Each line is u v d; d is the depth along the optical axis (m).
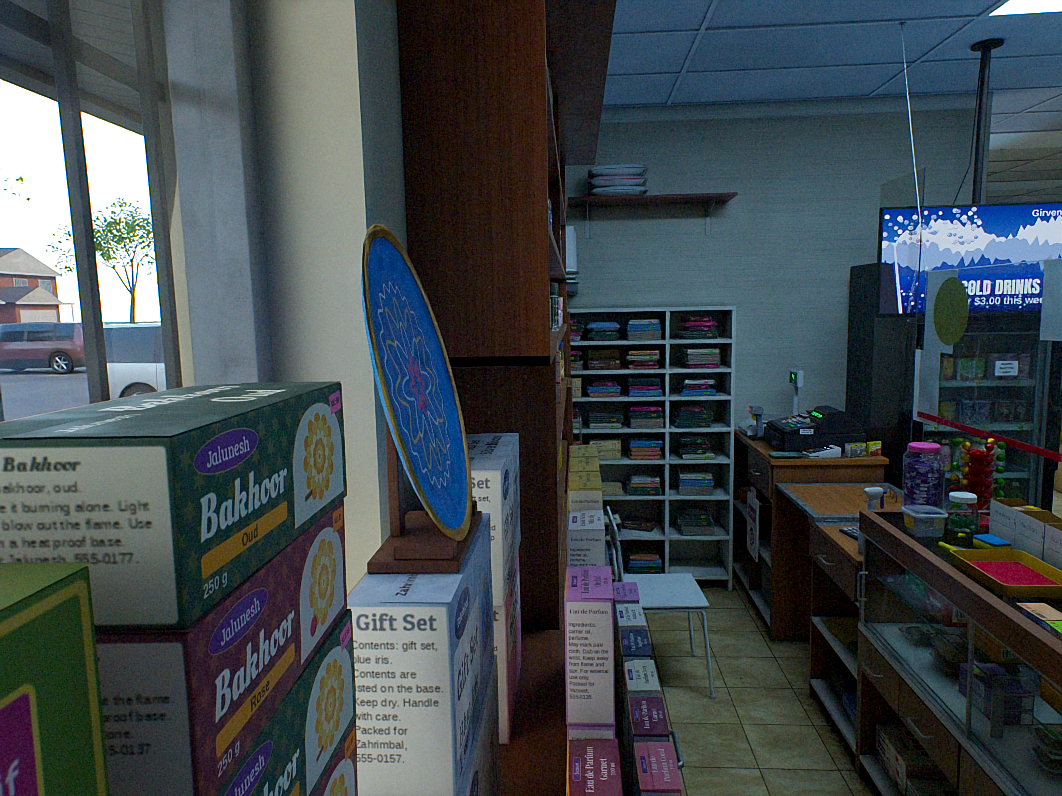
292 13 0.892
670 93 4.390
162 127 0.916
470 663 0.743
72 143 0.727
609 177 4.435
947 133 4.567
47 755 0.235
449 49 1.099
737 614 4.323
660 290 4.766
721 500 4.856
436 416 0.837
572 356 4.543
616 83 4.167
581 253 4.760
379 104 0.991
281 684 0.368
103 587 0.279
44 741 0.233
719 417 4.843
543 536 1.475
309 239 0.924
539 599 1.492
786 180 4.644
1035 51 3.837
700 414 4.563
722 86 4.256
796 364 4.784
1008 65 4.041
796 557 3.915
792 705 3.349
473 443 1.226
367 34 0.940
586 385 4.858
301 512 0.396
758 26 3.367
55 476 0.274
